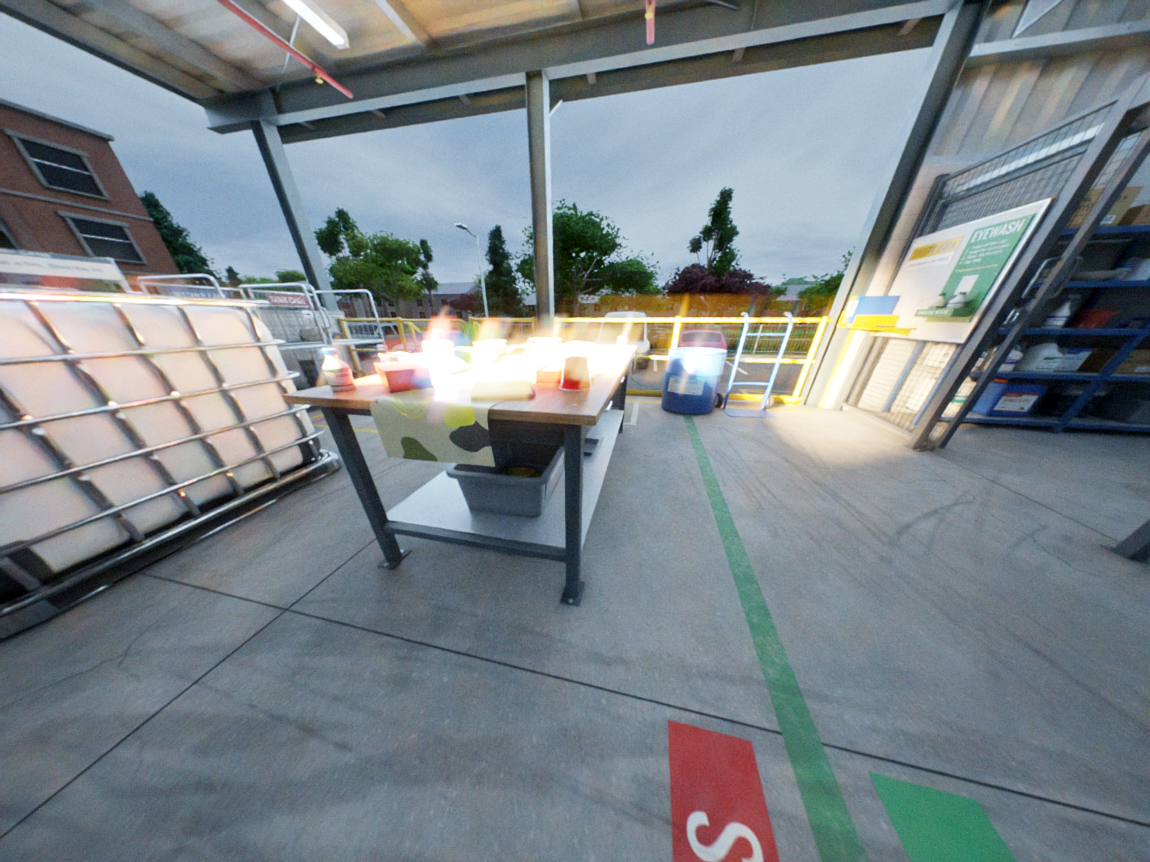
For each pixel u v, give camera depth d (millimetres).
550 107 2803
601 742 673
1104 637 894
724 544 1261
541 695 757
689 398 2860
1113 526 1369
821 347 2983
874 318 2447
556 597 1023
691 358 2697
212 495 1341
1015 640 886
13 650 861
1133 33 1824
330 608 985
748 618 951
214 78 3038
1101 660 834
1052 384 2668
